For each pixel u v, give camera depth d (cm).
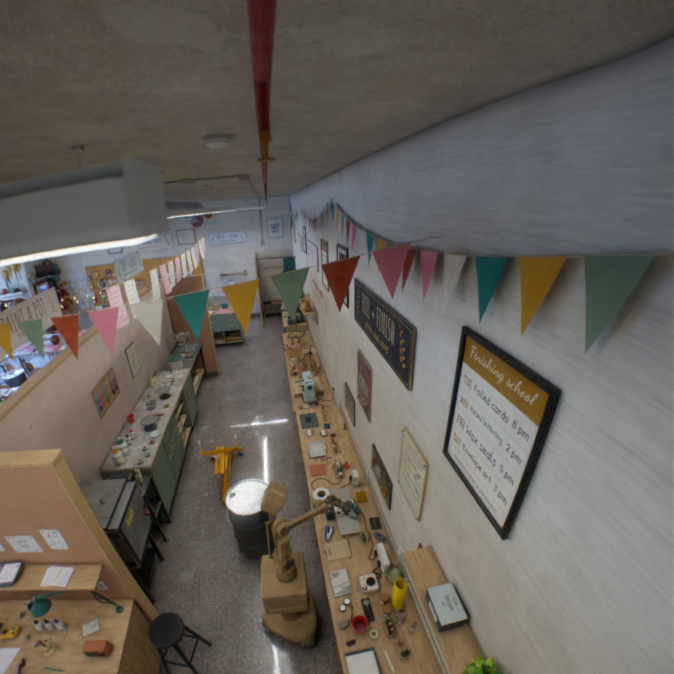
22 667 161.0
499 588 110.9
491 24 44.9
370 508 285.0
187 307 138.5
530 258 81.6
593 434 71.3
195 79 67.3
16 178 138.6
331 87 81.3
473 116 100.4
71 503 170.3
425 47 56.3
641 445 58.6
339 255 336.1
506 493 105.3
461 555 140.4
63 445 268.2
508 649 103.3
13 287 781.6
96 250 903.4
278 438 515.1
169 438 412.0
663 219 49.6
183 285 625.4
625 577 60.3
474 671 103.7
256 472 447.7
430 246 145.5
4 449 193.5
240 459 471.6
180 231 935.8
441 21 45.7
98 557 191.7
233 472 447.4
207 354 690.5
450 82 75.5
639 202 53.7
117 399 391.0
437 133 124.8
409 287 174.2
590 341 65.0
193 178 293.0
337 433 384.1
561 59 54.0
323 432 383.6
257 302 1069.1
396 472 226.4
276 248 1013.4
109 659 171.8
